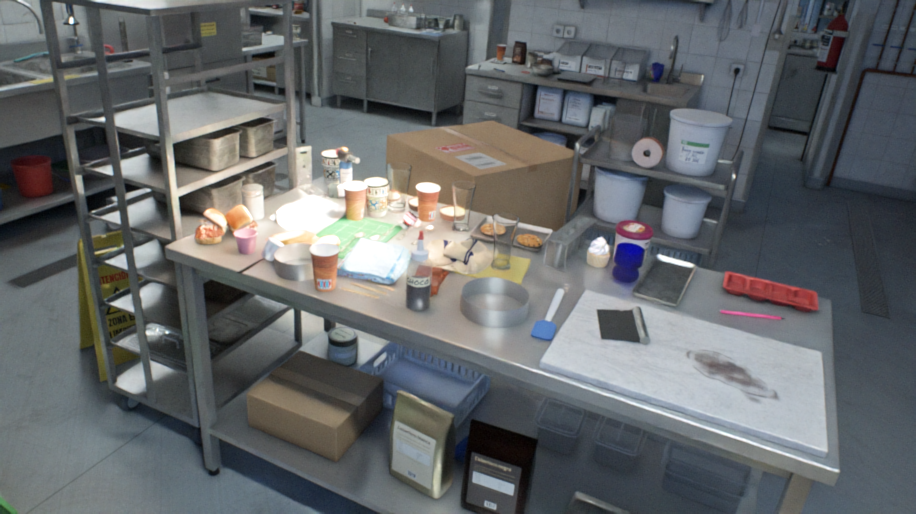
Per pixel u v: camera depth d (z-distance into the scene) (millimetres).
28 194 3998
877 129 5572
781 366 1577
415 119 7031
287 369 2360
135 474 2350
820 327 1797
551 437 2243
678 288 1948
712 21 4747
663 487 2128
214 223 2021
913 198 5628
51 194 4071
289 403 2193
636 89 4661
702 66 4881
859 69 5481
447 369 2610
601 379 1484
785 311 1866
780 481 2525
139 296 2284
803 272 4226
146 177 2206
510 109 4950
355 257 1937
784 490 1412
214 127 2160
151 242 2534
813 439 1344
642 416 1447
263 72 7709
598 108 4791
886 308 3847
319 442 2158
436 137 3704
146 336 2355
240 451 2487
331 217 2256
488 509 1967
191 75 2021
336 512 2257
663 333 1679
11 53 4178
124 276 2802
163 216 2345
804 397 1471
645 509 2061
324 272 1769
